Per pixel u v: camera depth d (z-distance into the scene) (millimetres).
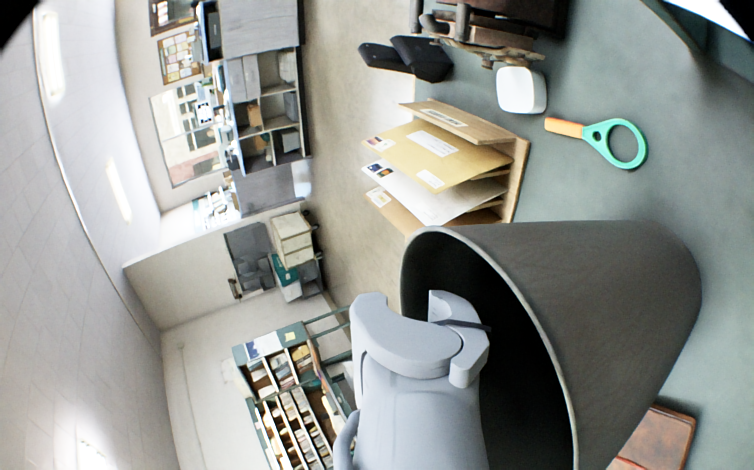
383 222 2941
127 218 4816
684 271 248
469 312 218
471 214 559
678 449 315
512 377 372
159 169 7358
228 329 5403
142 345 4238
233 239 5107
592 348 172
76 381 2132
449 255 295
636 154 295
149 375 4112
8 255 1391
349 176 3249
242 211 4842
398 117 2104
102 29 3188
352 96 2547
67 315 2283
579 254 204
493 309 362
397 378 177
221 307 5703
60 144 2351
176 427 4177
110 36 3766
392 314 217
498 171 478
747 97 119
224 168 8525
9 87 1001
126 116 5537
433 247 275
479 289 344
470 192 511
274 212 5050
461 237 196
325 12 2294
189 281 5043
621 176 328
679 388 326
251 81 3067
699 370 291
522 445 334
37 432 1319
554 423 342
